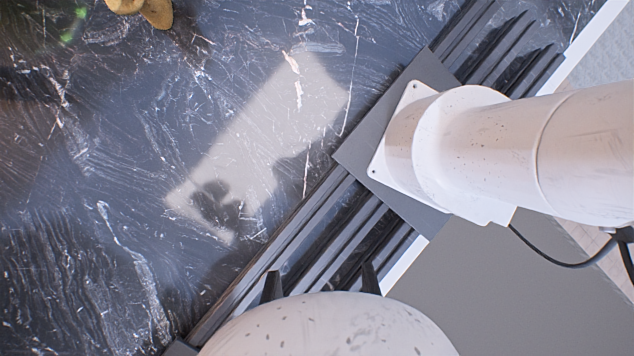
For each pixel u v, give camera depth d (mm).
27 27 265
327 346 50
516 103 170
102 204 295
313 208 310
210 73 298
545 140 133
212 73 298
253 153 316
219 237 321
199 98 299
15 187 279
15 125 272
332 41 317
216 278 326
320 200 311
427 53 301
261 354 51
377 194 310
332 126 328
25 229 285
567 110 129
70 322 303
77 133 283
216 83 300
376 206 324
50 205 286
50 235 289
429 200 254
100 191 293
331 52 318
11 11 261
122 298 310
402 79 299
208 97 300
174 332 325
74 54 274
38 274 292
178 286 319
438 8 334
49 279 294
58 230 290
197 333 299
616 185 105
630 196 102
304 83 317
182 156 303
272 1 300
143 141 294
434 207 320
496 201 252
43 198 284
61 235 291
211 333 307
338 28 316
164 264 313
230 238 323
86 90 279
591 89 130
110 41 278
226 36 296
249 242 327
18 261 287
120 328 313
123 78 284
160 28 280
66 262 295
